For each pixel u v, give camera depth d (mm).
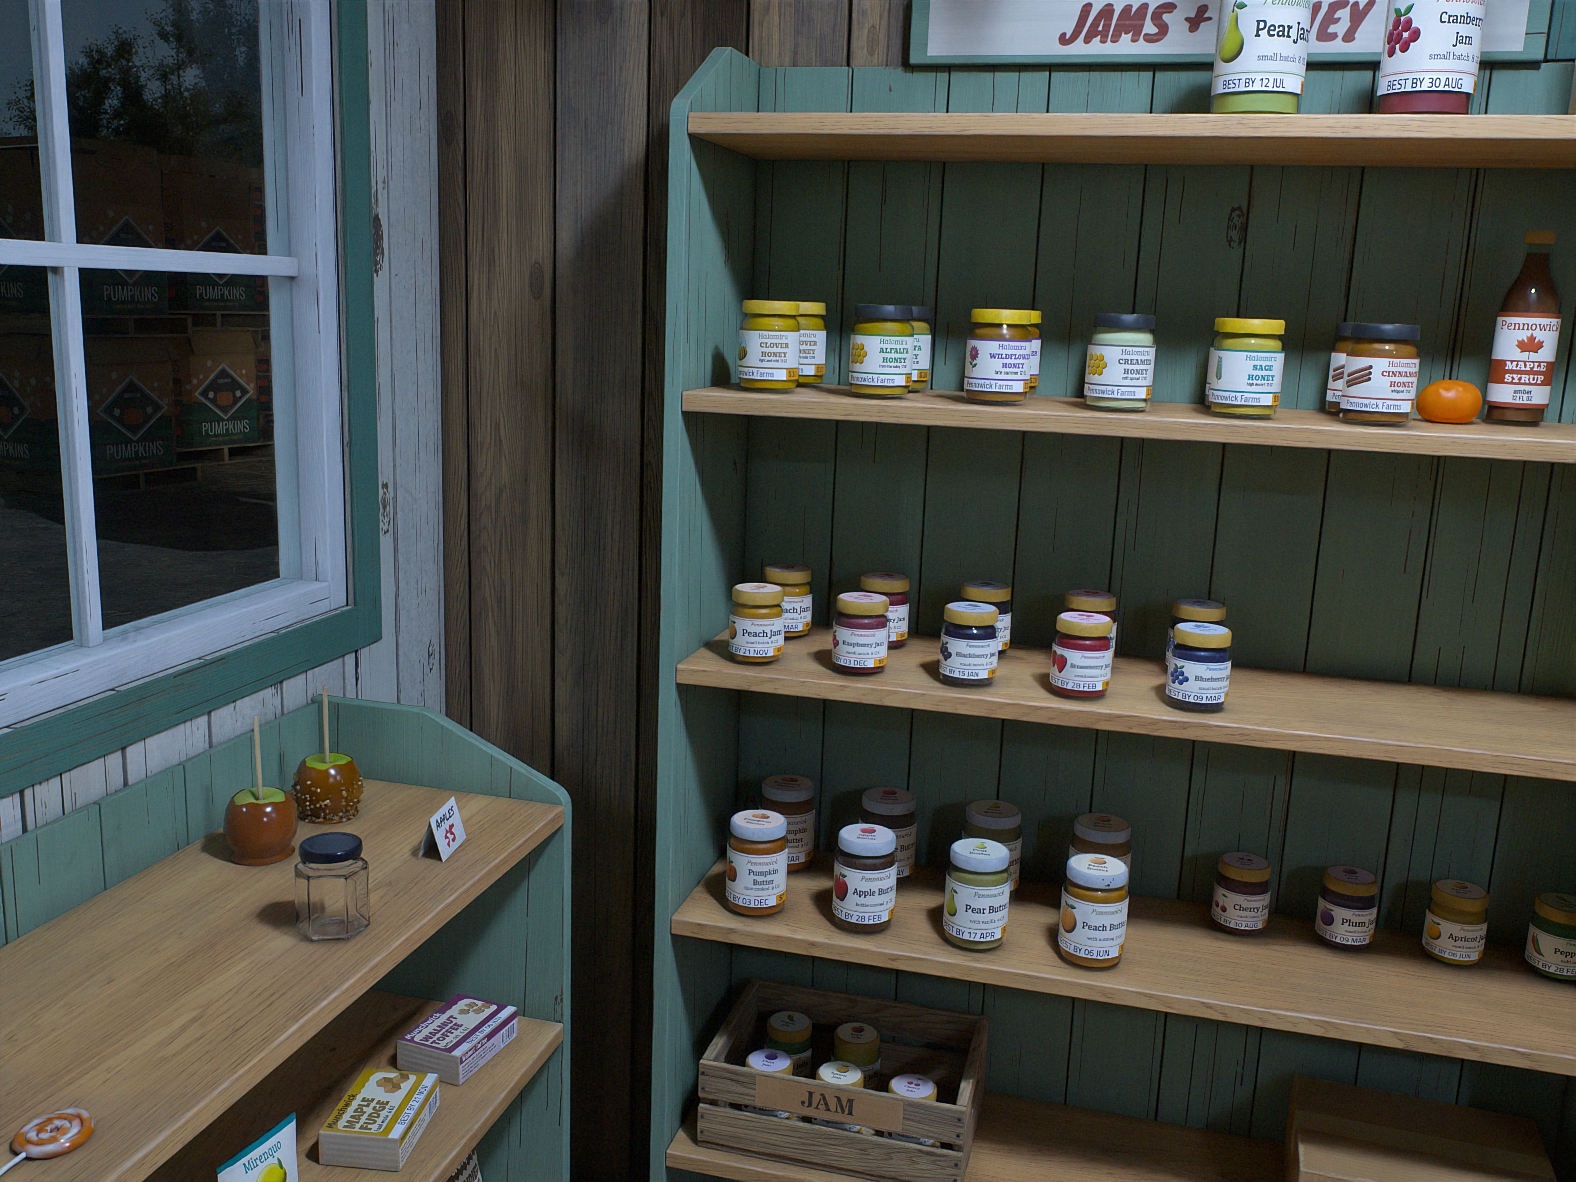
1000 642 1803
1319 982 1690
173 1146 1053
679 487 1688
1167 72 1721
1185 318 1770
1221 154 1609
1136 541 1838
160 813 1527
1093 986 1669
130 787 1483
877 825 1806
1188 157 1652
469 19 1954
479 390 2058
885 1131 1860
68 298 1408
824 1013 2058
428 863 1549
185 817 1569
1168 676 1624
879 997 2062
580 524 2057
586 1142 2262
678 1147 1879
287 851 1552
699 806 1885
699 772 1872
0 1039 1163
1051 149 1623
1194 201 1741
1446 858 1812
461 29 1962
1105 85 1742
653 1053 1847
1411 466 1733
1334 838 1845
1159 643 1856
